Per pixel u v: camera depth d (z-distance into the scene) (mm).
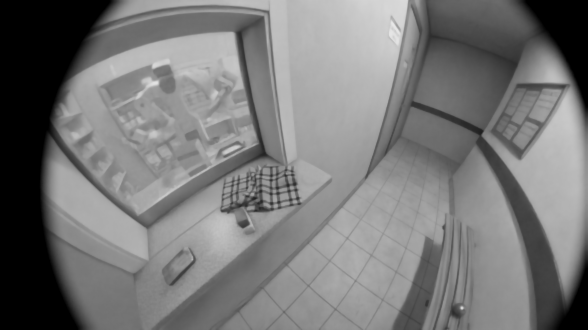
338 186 1154
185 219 323
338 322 790
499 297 326
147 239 253
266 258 776
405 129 3062
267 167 457
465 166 1554
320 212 1123
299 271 1080
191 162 538
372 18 390
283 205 378
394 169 2156
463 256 688
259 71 301
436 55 1631
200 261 247
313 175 474
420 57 1454
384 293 928
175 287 192
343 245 1260
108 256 115
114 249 129
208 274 230
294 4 196
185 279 210
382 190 1796
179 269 213
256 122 475
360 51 478
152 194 507
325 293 953
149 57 686
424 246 1202
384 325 746
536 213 306
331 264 1130
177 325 348
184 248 250
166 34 112
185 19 100
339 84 510
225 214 348
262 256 725
